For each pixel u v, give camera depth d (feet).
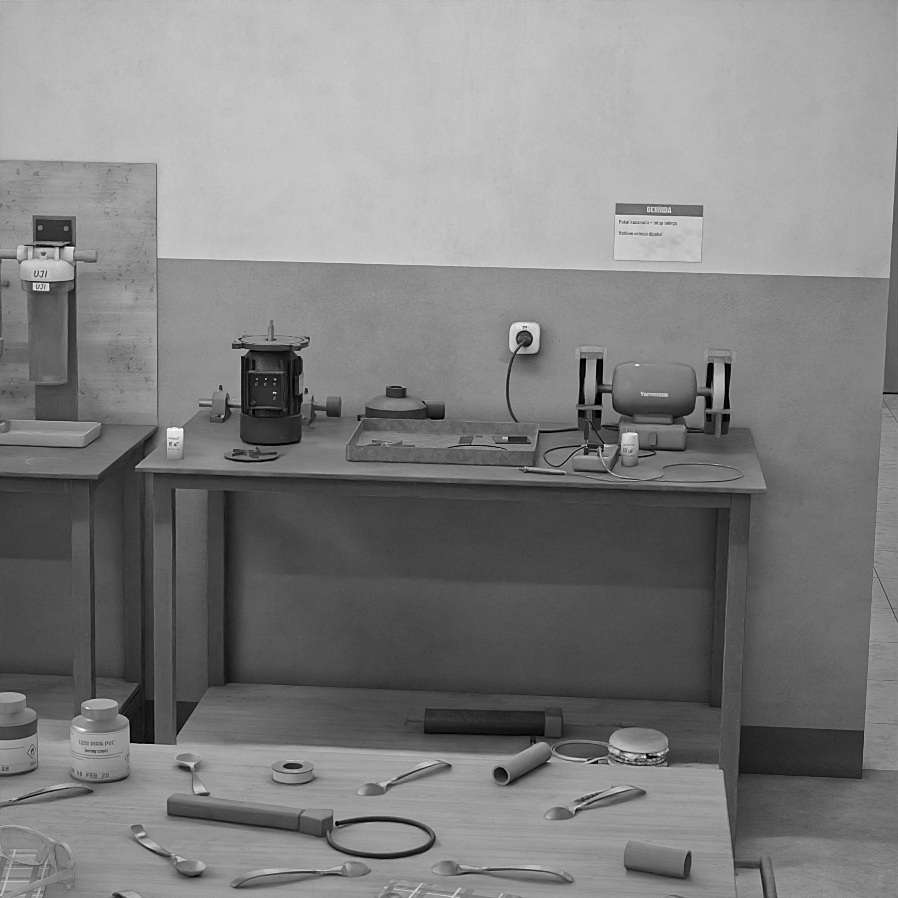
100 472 15.712
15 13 17.068
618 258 17.018
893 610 22.768
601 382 16.657
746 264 16.952
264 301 17.313
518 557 17.514
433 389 17.328
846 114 16.689
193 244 17.278
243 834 8.578
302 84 16.985
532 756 9.349
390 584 17.640
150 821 8.698
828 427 17.125
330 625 17.742
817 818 16.701
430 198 17.061
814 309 16.971
